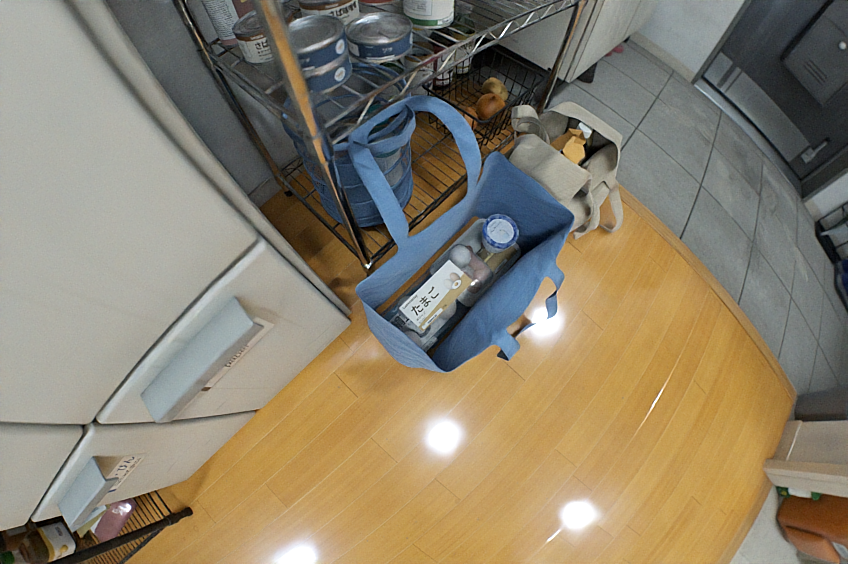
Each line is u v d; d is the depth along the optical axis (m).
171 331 0.228
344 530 0.512
